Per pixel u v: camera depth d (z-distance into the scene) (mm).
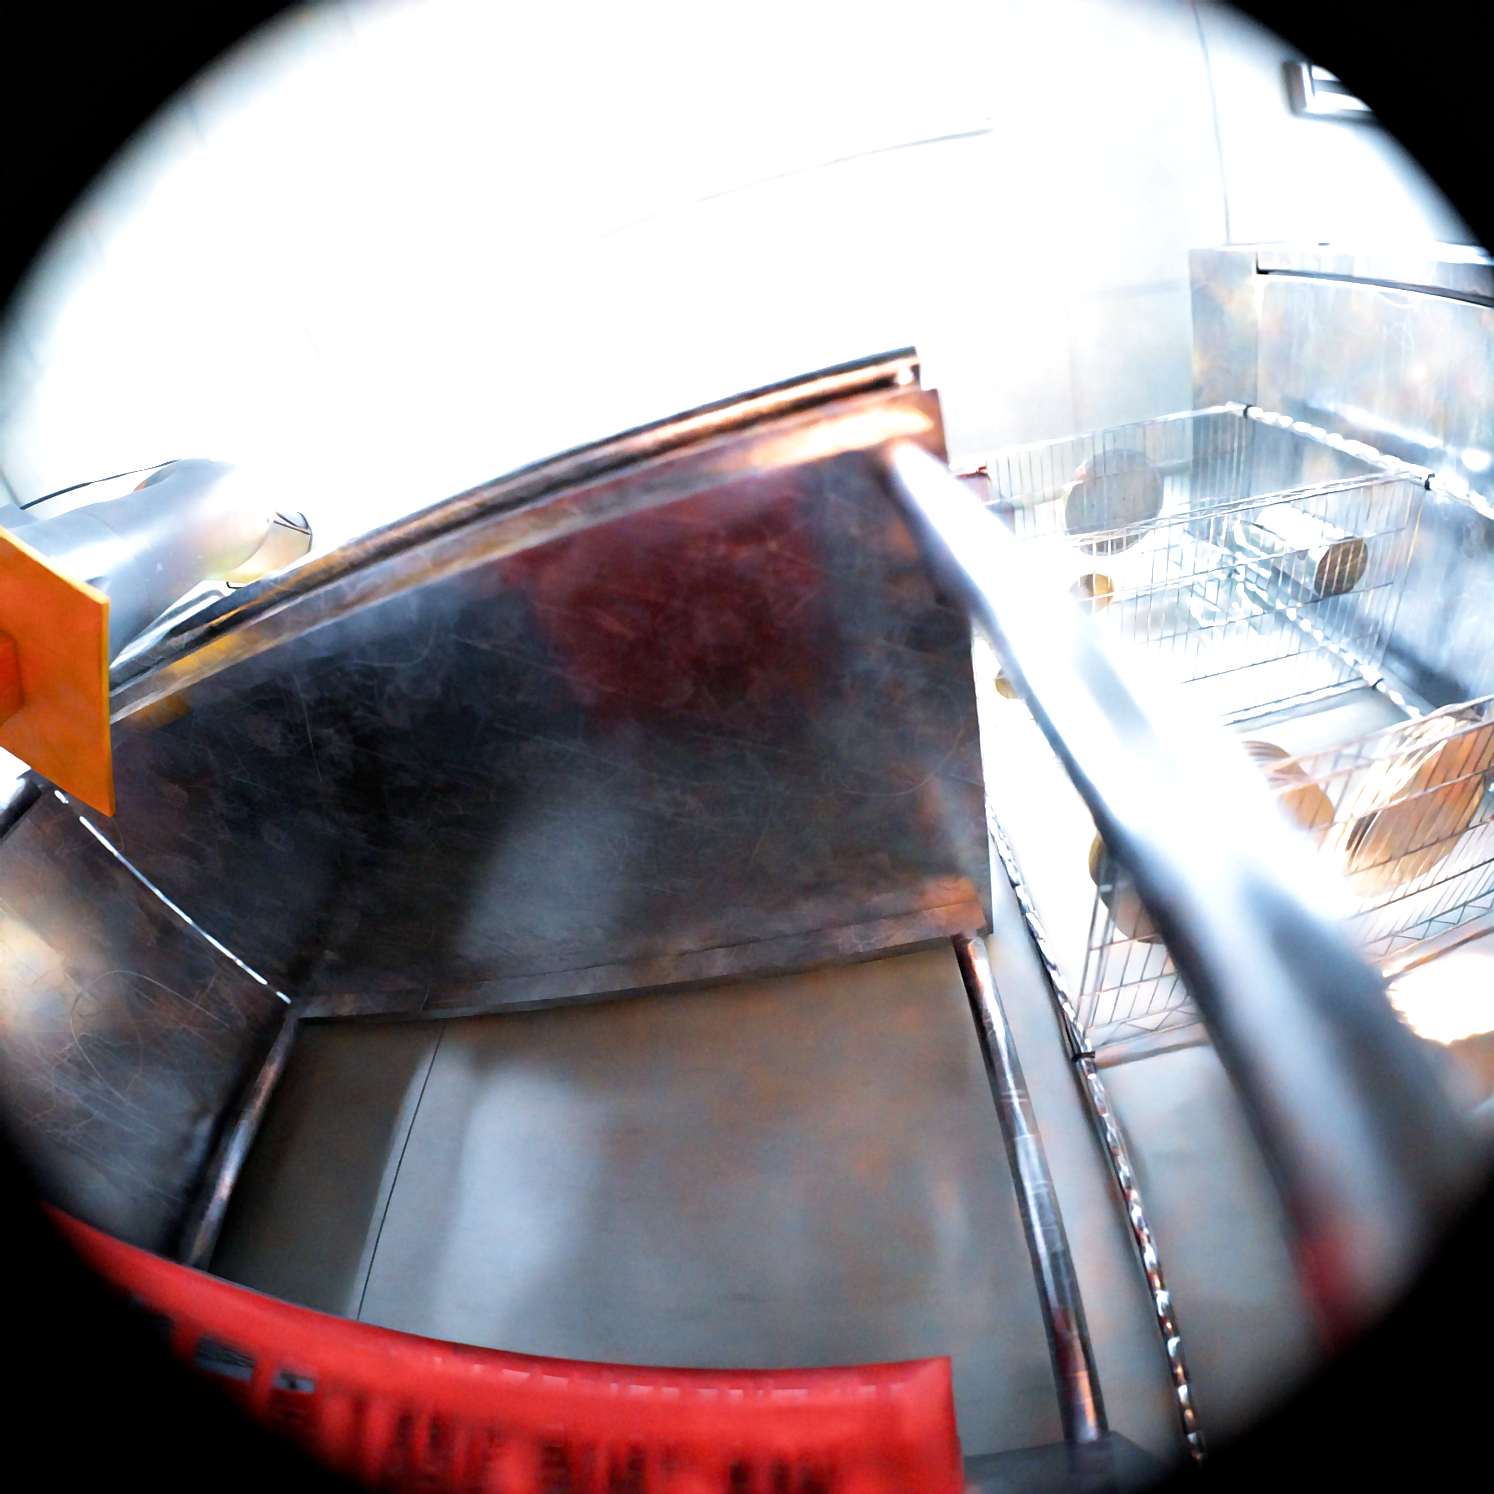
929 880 797
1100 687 163
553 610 554
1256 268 1003
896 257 1594
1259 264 987
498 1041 964
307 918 858
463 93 1265
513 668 591
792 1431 106
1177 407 1824
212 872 797
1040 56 1215
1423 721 415
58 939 646
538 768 670
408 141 1329
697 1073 838
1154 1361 420
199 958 880
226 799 701
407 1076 945
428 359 1728
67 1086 584
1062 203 1473
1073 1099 666
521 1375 124
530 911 831
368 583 530
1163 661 1235
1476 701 403
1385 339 760
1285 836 111
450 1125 854
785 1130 741
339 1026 1070
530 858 762
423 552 515
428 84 1234
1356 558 848
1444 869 679
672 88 1306
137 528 542
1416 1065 69
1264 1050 88
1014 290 1637
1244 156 1308
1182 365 1738
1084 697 165
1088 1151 614
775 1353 533
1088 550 1391
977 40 1204
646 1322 585
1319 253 819
